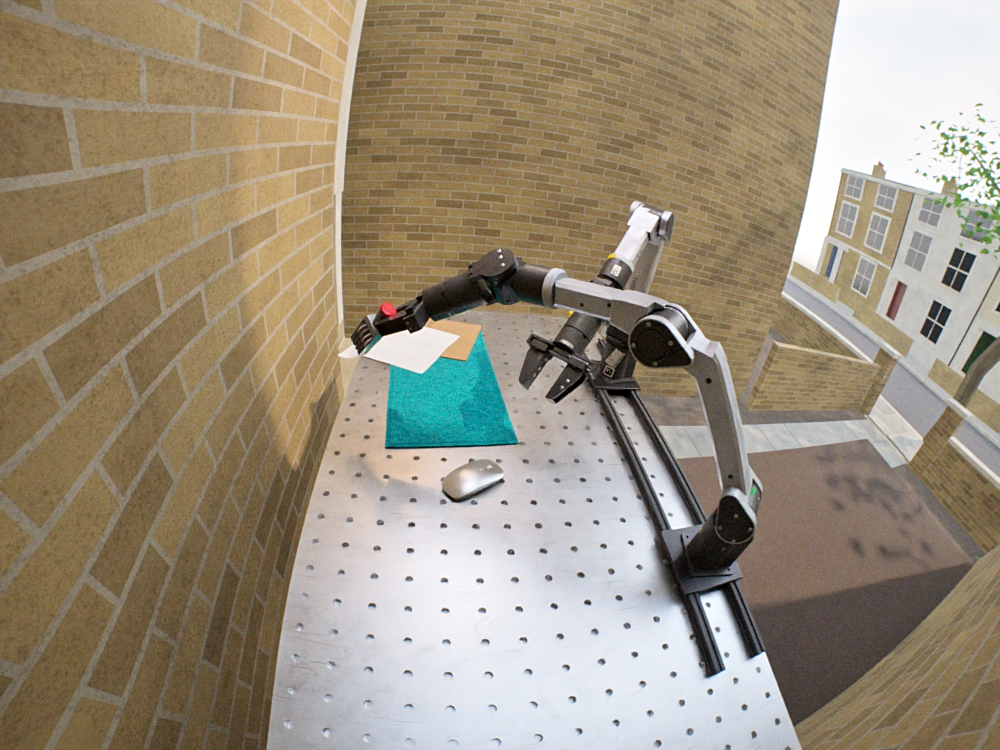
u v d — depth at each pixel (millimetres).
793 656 886
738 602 457
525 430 804
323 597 436
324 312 1219
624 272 707
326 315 1246
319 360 1206
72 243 186
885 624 881
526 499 650
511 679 381
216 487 543
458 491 626
